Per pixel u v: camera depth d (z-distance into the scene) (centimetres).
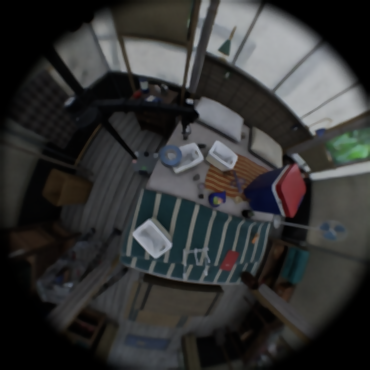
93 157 108.8
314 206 115.9
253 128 92.5
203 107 75.9
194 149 67.9
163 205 68.9
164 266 62.6
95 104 27.9
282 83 48.4
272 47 29.8
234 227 78.3
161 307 63.4
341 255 52.1
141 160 108.4
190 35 36.8
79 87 20.9
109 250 98.2
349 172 66.4
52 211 74.9
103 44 41.9
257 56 39.7
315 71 26.9
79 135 86.7
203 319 104.5
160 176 71.9
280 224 163.2
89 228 90.9
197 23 29.6
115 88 99.5
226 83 65.9
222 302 116.4
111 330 59.3
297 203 49.7
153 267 60.7
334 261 57.9
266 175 75.8
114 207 108.4
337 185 84.6
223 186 81.3
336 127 41.7
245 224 79.2
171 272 62.8
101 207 104.2
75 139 83.5
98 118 29.5
